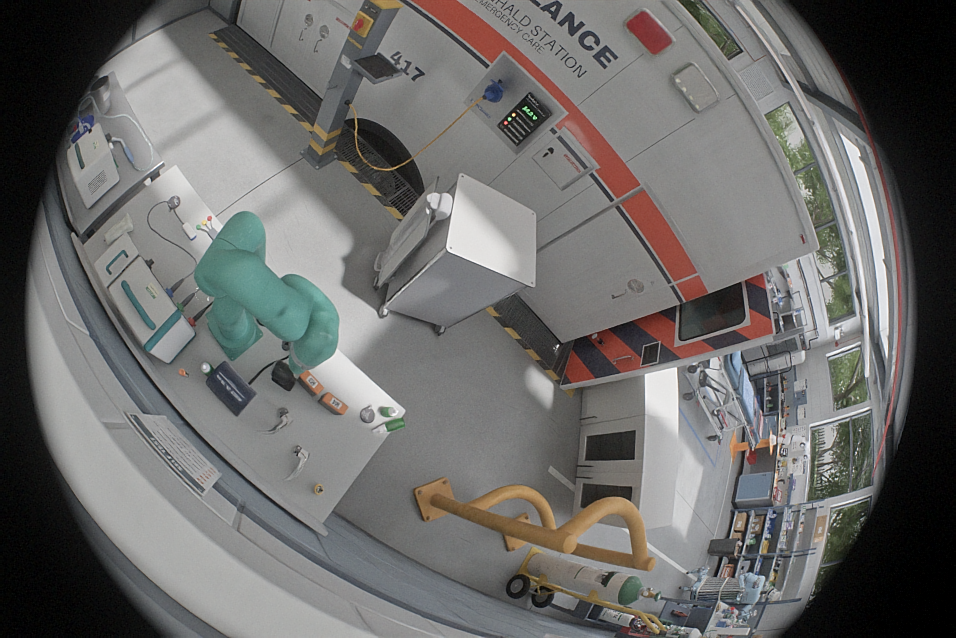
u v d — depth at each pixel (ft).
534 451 7.734
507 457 7.298
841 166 7.800
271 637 0.724
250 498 1.929
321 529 2.421
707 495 12.410
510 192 6.791
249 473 2.260
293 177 6.348
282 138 6.384
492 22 4.336
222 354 2.660
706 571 9.929
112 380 1.159
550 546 3.394
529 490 5.818
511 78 4.998
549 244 7.209
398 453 6.069
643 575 8.730
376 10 3.565
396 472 5.931
